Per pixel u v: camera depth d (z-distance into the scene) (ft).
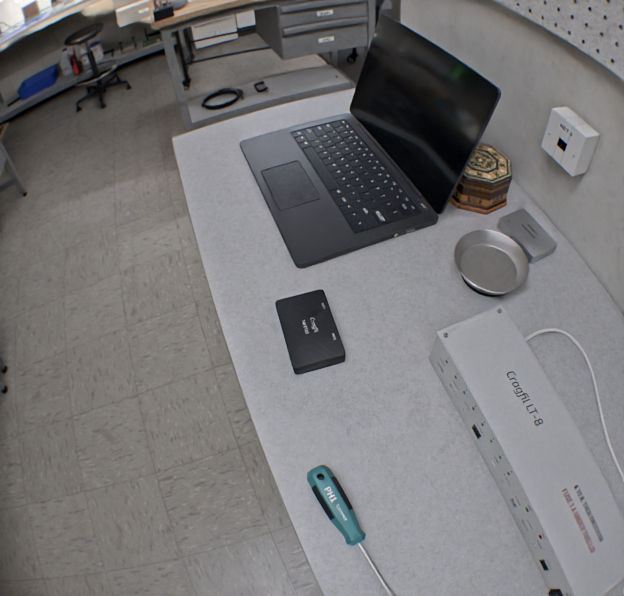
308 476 1.369
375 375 1.632
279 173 2.255
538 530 1.105
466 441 1.460
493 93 1.538
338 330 1.751
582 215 1.809
